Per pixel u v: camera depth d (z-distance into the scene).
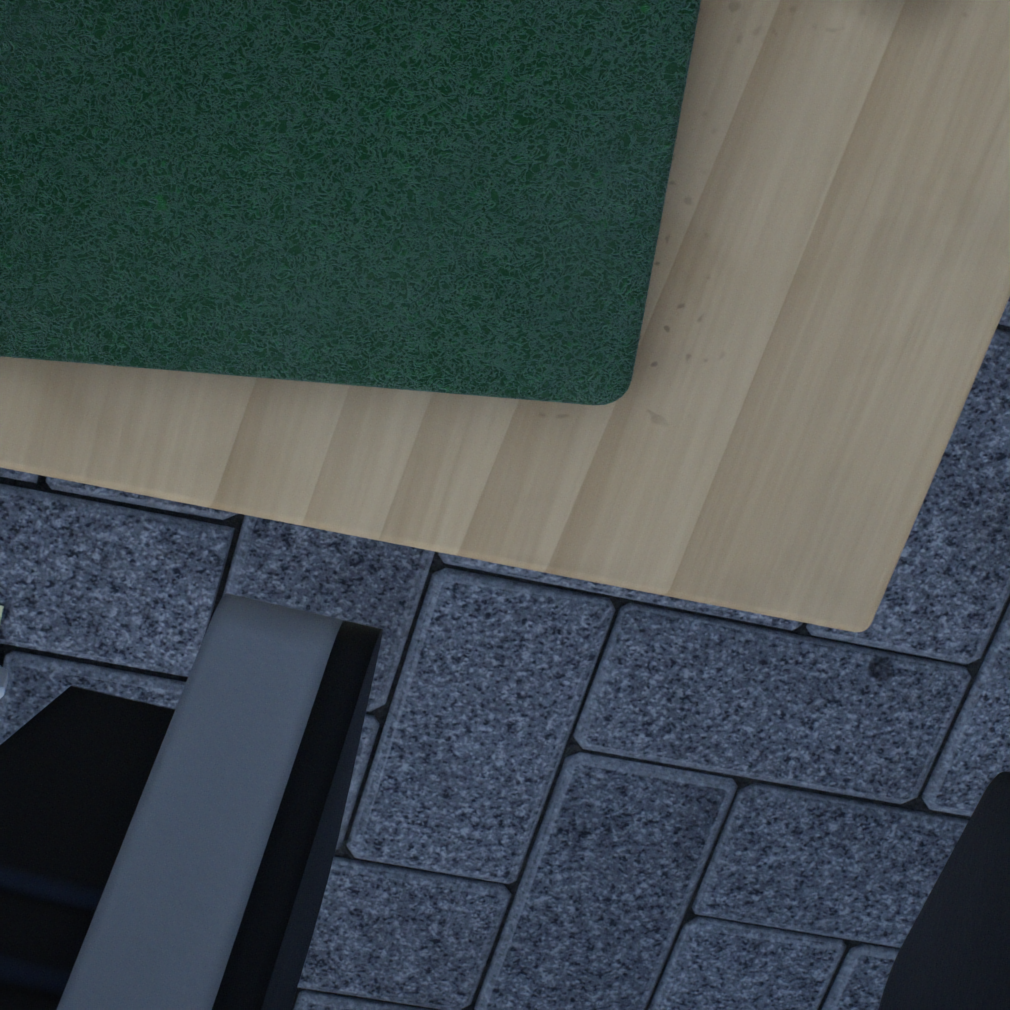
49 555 1.258
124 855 0.082
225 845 0.084
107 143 0.379
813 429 0.424
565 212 0.391
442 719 1.329
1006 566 1.309
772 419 0.423
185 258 0.389
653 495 0.428
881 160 0.400
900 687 1.343
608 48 0.377
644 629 1.310
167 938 0.080
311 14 0.371
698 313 0.411
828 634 1.323
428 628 1.298
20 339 0.394
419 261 0.393
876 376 0.420
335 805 0.095
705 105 0.393
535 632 1.305
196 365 0.399
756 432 0.424
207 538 1.260
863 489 0.431
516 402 0.417
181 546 1.261
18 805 0.088
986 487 1.283
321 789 0.086
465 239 0.392
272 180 0.384
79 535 1.253
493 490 0.425
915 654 1.337
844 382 0.420
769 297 0.411
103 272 0.389
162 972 0.079
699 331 0.413
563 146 0.385
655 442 0.423
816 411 0.423
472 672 1.315
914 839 1.398
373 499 0.424
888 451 0.428
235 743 0.087
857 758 1.365
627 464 0.425
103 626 1.282
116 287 0.391
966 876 0.098
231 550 1.271
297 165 0.383
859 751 1.363
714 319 0.412
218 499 0.422
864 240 0.407
